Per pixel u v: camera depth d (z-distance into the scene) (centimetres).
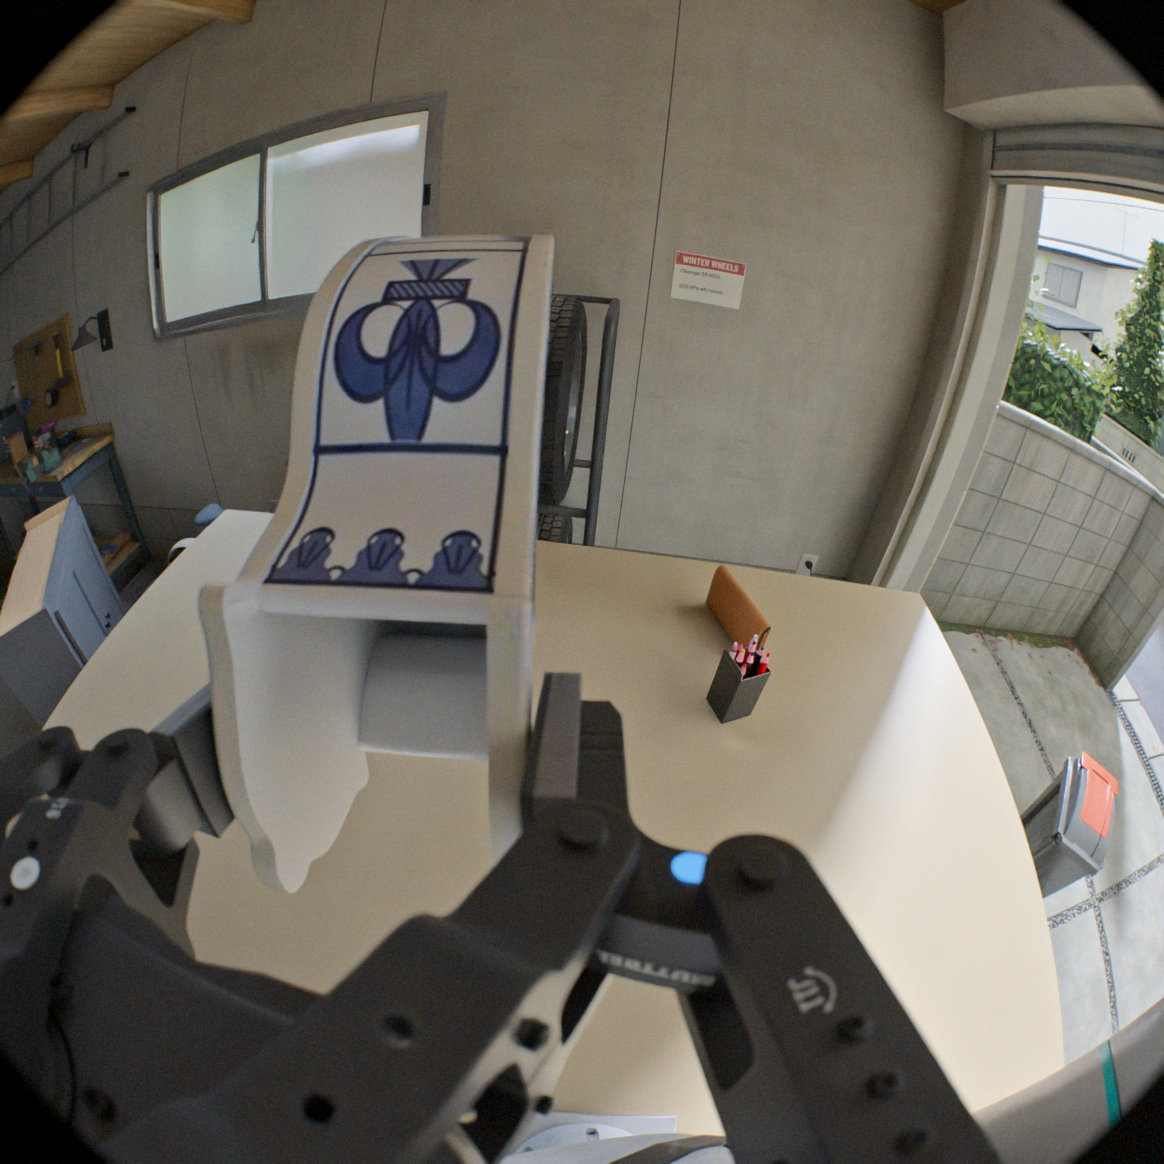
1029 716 182.5
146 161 84.1
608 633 93.4
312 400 9.1
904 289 118.0
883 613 104.9
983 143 64.2
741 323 134.9
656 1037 40.8
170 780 5.6
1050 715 182.0
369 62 80.2
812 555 183.2
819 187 103.2
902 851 59.6
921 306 120.0
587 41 79.8
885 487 161.2
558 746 6.8
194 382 151.8
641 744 74.9
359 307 9.1
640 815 65.3
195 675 73.3
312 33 66.8
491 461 10.0
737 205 111.6
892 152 89.3
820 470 162.2
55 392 141.0
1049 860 93.0
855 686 86.7
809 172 100.7
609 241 123.0
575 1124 30.1
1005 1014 33.5
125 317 128.6
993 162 64.8
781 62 77.2
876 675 89.2
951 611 231.3
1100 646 207.0
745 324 134.9
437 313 9.3
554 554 111.2
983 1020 34.2
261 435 167.7
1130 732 167.8
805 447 157.7
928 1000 39.7
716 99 90.0
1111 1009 53.5
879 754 74.3
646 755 73.3
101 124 59.7
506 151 105.6
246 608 7.2
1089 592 210.6
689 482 170.7
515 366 9.5
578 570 107.4
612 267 128.1
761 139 96.6
